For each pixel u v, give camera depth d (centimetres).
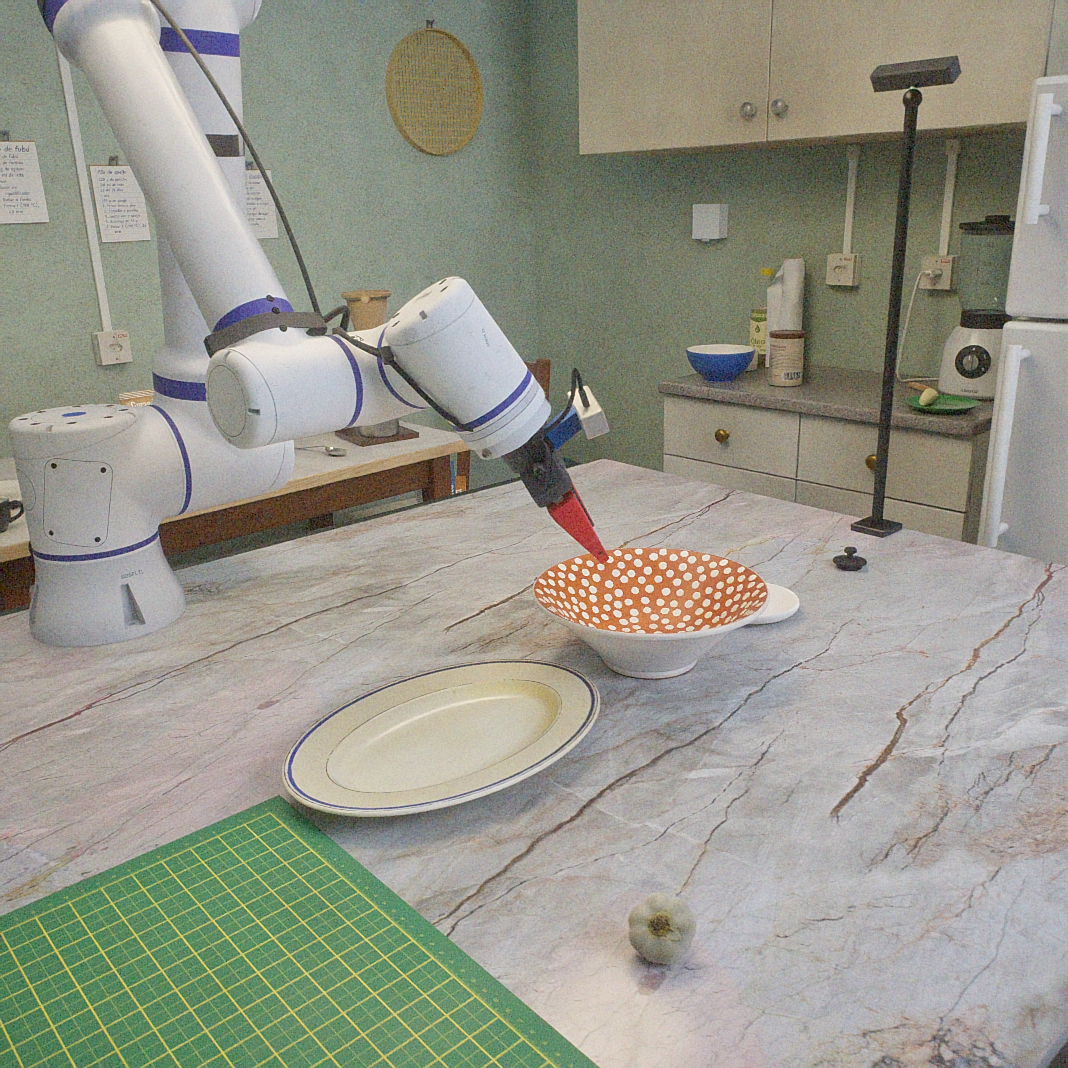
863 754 98.5
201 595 144.4
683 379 250.5
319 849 86.0
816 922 76.1
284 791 95.3
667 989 70.1
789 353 233.9
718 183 275.0
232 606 140.1
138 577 131.2
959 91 194.6
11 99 217.1
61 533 125.8
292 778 92.3
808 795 92.1
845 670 115.9
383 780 95.1
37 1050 66.2
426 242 300.8
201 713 110.5
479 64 300.5
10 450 232.0
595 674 116.8
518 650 123.7
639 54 246.4
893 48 201.8
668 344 301.1
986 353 210.6
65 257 231.4
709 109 235.9
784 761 97.7
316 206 273.0
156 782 97.4
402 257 296.0
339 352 101.2
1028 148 155.7
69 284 233.3
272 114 258.8
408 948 74.2
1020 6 183.5
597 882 81.2
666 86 243.0
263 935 76.0
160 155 101.4
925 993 69.0
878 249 246.4
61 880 83.5
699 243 284.2
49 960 74.1
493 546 161.3
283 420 96.7
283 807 92.2
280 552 161.5
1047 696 108.6
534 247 331.3
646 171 291.6
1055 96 151.3
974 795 91.3
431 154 294.9
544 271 331.4
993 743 99.8
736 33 226.1
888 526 161.4
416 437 236.4
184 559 268.0
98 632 128.3
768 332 261.5
